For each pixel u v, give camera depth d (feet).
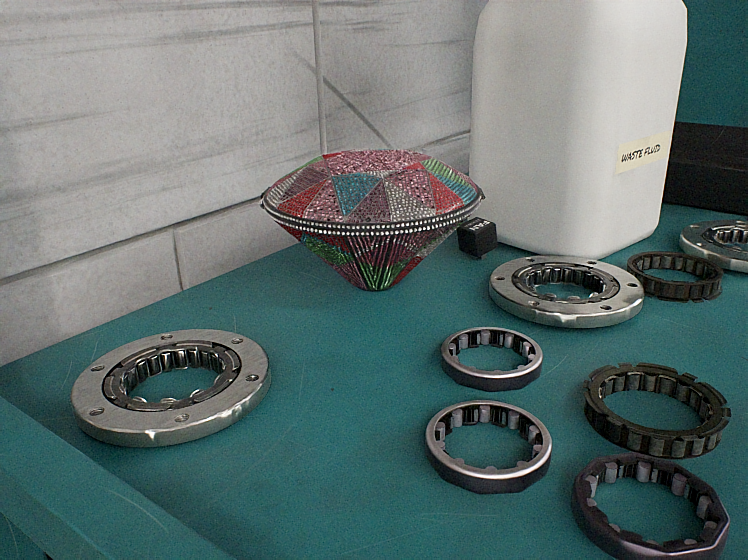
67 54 1.494
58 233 1.572
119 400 1.183
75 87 1.526
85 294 1.666
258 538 0.935
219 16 1.804
